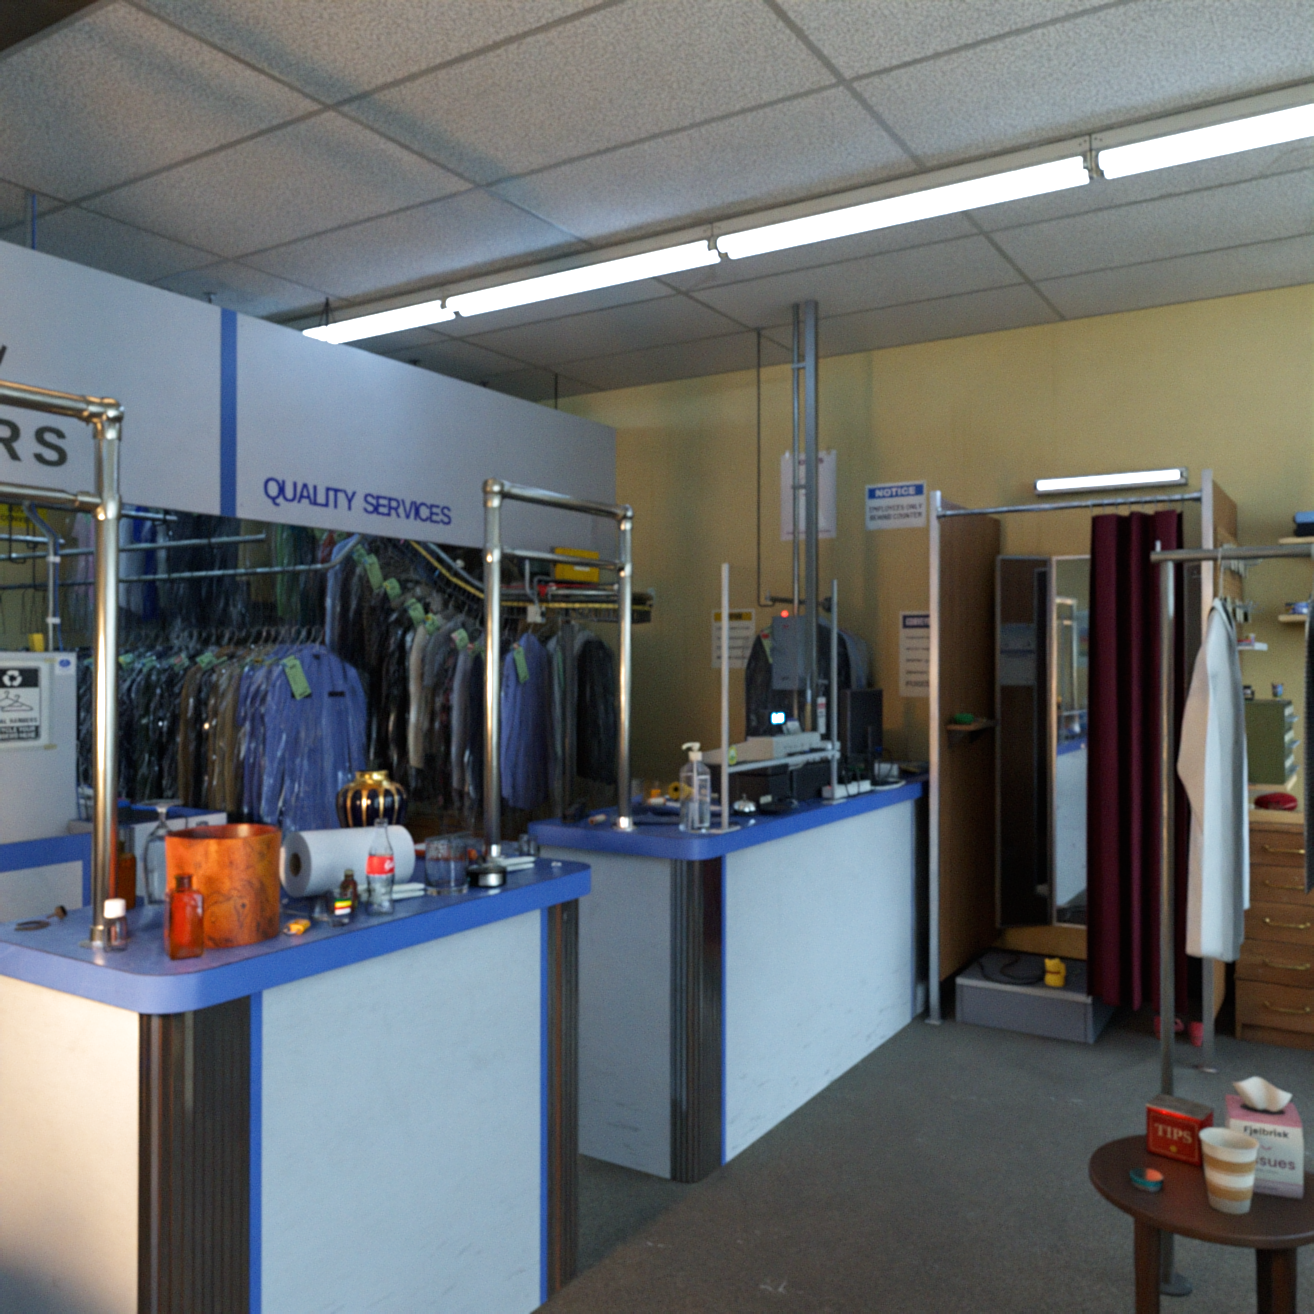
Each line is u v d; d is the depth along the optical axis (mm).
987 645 4947
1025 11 2609
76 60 2826
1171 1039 2531
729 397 5874
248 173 3481
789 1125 3408
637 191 3611
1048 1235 2757
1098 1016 4228
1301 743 4493
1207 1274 2583
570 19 2641
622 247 4051
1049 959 4656
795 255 4182
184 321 3995
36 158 3378
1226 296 4642
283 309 4833
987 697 4945
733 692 5850
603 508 3070
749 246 3861
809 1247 2700
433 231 3950
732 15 2627
